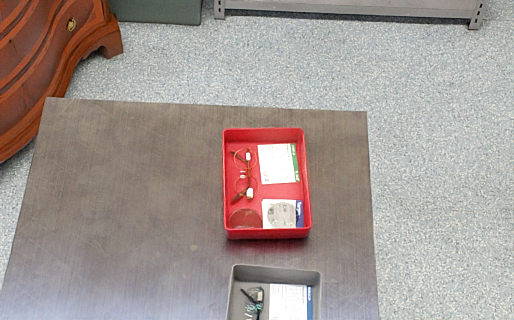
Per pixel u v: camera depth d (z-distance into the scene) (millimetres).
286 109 1942
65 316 1627
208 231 1747
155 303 1649
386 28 3371
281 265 1707
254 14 3389
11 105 2714
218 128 1903
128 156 1849
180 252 1716
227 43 3293
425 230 2834
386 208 2879
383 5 3301
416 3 3314
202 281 1680
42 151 1848
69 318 1625
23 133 2827
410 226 2841
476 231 2840
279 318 1635
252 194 1789
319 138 1898
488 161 3010
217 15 3346
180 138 1883
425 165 2989
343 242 1744
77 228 1740
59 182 1803
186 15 3295
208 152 1863
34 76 2763
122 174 1821
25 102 2772
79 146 1859
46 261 1694
